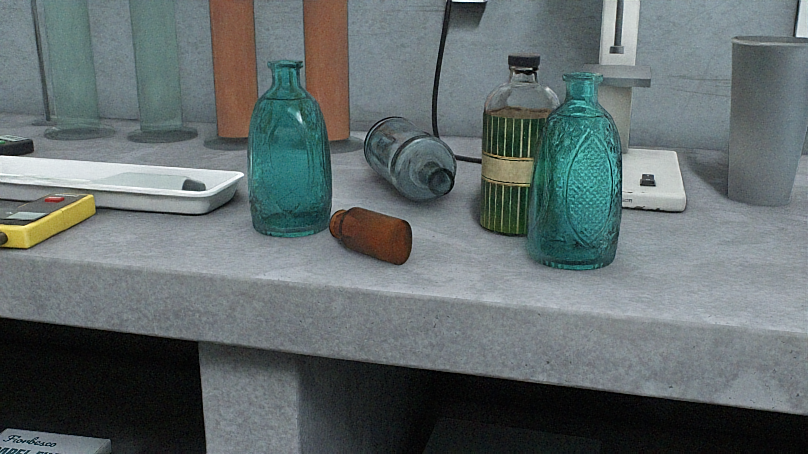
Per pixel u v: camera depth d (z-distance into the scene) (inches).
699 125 47.70
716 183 40.32
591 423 52.36
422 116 51.63
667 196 35.31
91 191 35.23
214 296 28.73
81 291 30.09
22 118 56.43
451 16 49.43
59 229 32.43
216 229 33.07
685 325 24.89
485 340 26.65
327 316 27.85
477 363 26.96
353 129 53.00
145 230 32.91
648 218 34.72
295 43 52.32
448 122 51.32
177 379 57.69
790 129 35.31
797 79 34.50
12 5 56.56
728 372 24.96
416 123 51.85
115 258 29.78
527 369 26.58
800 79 34.52
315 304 27.83
